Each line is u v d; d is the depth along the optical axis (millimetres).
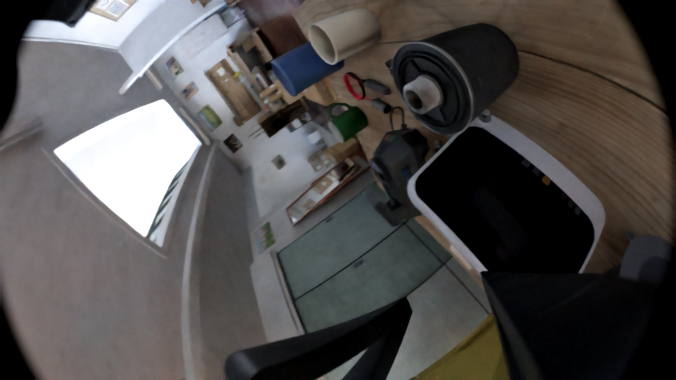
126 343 553
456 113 110
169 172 3675
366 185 3091
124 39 1090
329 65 392
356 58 360
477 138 173
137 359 545
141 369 518
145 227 2280
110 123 1294
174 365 765
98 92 1051
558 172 110
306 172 6732
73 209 591
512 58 90
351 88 484
